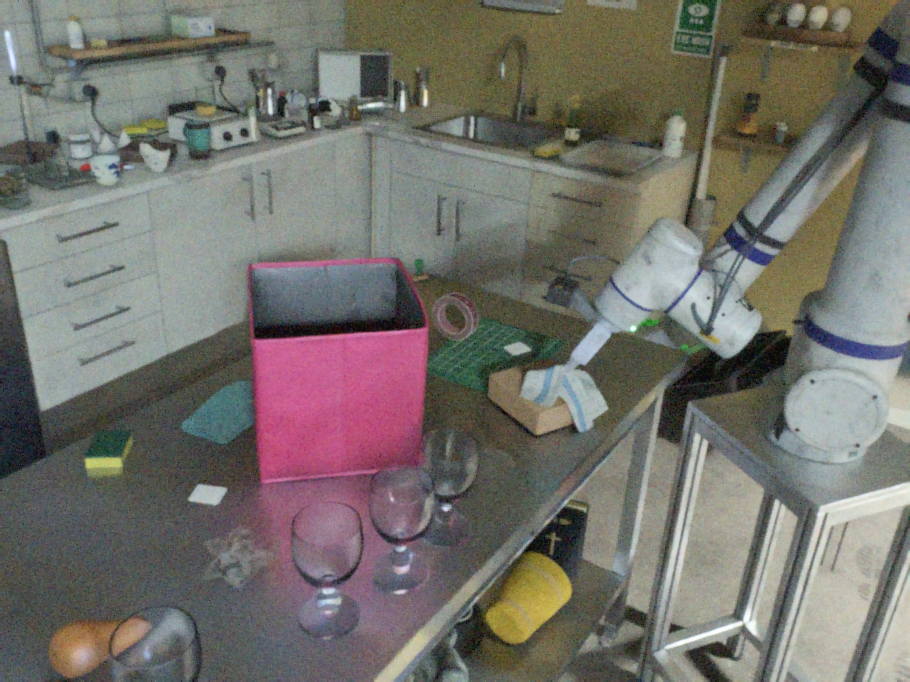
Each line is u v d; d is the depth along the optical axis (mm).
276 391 1351
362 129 3505
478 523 1375
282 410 1372
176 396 1673
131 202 2722
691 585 2497
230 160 2964
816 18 2859
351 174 3591
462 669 1710
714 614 2398
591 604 2103
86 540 1297
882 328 1350
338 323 1617
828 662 2266
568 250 3234
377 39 4055
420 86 3856
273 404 1364
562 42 3551
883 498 1570
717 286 1470
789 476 1579
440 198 3426
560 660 1943
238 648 1127
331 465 1453
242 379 1743
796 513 1559
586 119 3612
